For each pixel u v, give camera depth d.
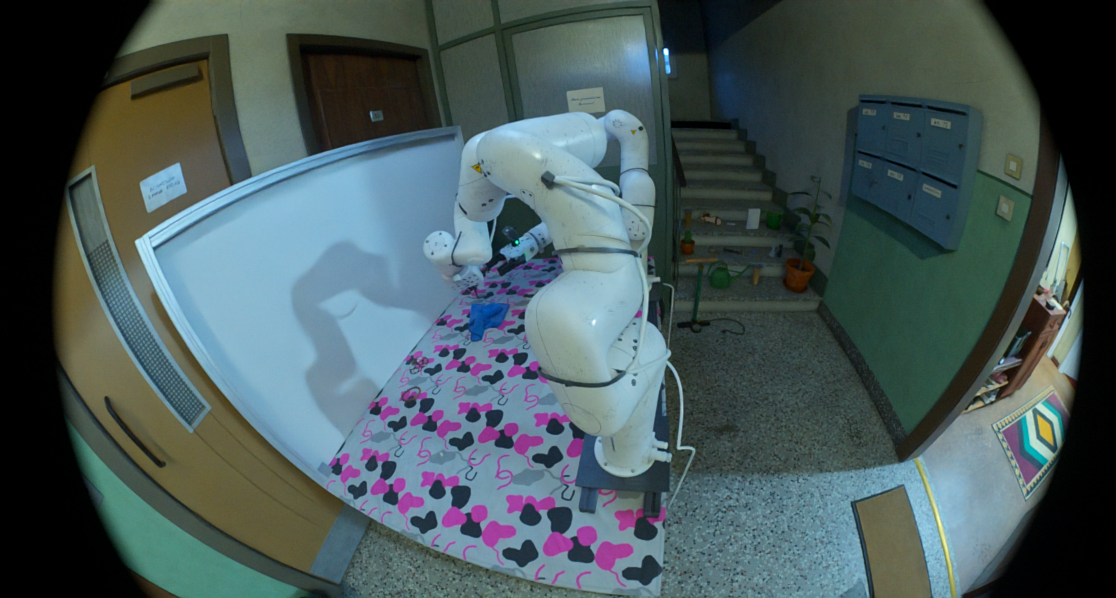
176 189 0.315
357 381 0.722
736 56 2.592
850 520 0.684
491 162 0.280
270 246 0.456
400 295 0.920
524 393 0.759
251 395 0.395
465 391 0.785
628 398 0.319
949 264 0.587
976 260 0.422
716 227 2.412
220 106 0.368
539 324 0.281
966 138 0.304
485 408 0.728
